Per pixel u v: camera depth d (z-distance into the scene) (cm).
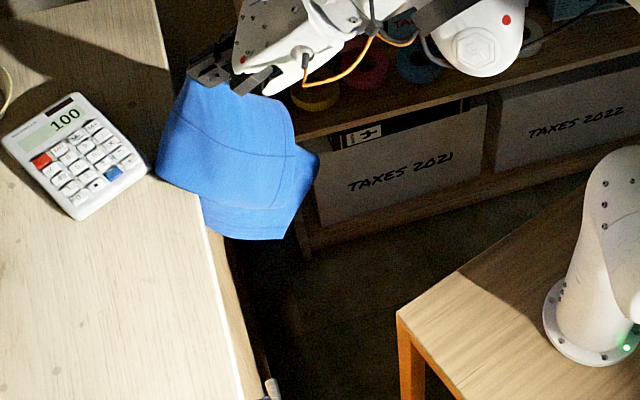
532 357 96.4
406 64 150.9
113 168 85.5
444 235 182.7
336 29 67.9
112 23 100.3
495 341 97.5
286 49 67.3
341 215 172.0
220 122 80.4
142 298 78.4
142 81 94.8
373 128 151.8
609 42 158.7
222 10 154.2
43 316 77.1
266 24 68.8
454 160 172.2
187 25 154.1
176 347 75.6
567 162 185.4
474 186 180.3
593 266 82.4
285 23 67.2
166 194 85.6
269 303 171.9
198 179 84.5
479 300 100.6
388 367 164.1
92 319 77.0
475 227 184.1
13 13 138.7
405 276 176.4
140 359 74.8
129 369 74.2
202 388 73.3
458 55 64.9
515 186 188.6
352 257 178.9
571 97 168.1
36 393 72.7
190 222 83.6
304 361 164.5
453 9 61.9
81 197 83.3
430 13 63.1
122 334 76.2
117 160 86.3
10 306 77.6
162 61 96.7
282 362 164.3
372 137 153.9
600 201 75.6
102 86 94.2
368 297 173.2
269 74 70.4
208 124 80.7
